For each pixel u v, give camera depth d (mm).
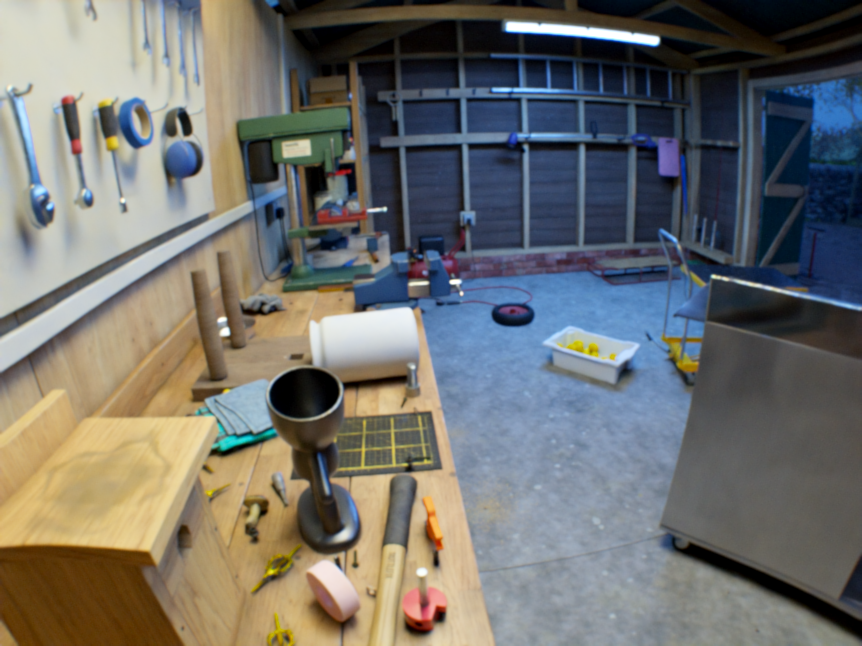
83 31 662
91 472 336
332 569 465
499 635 1270
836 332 951
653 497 1791
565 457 2120
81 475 331
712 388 1253
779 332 1069
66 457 354
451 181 4676
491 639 438
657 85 4484
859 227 7891
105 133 727
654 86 4487
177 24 999
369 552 571
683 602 1274
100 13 706
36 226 546
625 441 2187
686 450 1357
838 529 1028
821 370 997
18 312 566
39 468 336
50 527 271
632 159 4642
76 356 715
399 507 614
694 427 1321
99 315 806
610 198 4867
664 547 1523
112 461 354
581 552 1570
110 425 410
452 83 4358
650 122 4623
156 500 313
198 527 409
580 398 2605
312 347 941
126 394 849
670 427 2249
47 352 631
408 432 829
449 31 4176
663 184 4858
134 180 908
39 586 289
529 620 1314
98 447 373
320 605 488
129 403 856
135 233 919
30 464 326
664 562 1455
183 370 1096
